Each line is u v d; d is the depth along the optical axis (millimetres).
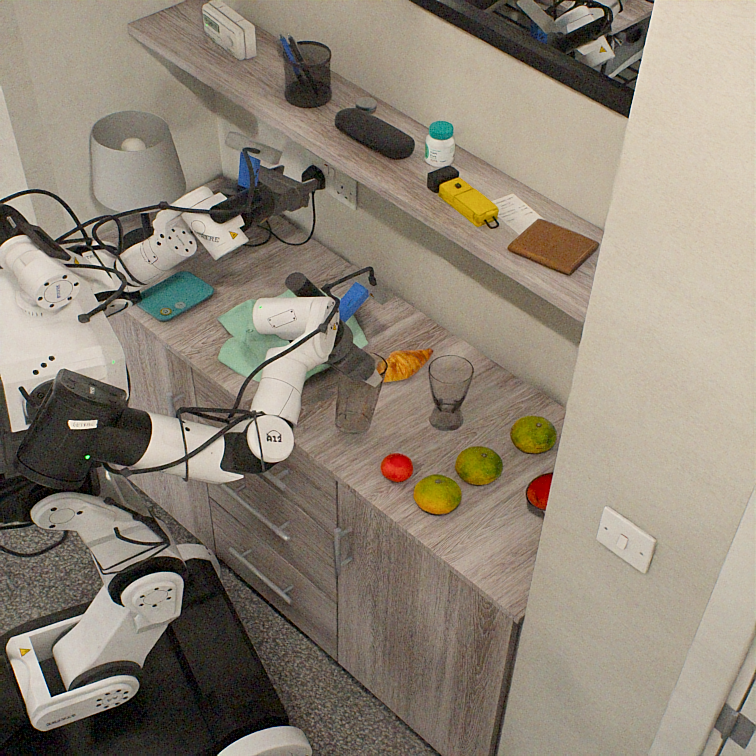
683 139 1399
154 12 2698
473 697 2619
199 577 3051
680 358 1594
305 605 3007
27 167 2731
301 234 2966
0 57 2530
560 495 1957
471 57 2274
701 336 1547
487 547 2392
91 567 3316
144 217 2840
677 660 1982
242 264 2895
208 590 3027
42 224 2852
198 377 2715
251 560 3098
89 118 2756
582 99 2140
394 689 2899
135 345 2863
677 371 1611
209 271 2878
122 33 2678
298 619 3091
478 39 2237
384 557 2554
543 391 2673
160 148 2653
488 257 2234
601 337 1679
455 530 2416
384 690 2945
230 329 2754
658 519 1813
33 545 3359
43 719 2720
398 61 2421
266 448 2029
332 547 2710
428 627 2588
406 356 2656
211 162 3069
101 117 2775
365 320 2784
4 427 1992
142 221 2852
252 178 2183
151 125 2744
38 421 1895
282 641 3180
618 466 1810
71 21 2583
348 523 2587
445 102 2389
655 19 1340
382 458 2529
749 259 1427
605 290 1622
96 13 2609
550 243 2220
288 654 3157
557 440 2567
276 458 2037
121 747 2814
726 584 1758
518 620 2296
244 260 2904
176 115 2908
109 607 2689
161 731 2839
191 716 2863
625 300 1606
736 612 1777
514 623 2328
